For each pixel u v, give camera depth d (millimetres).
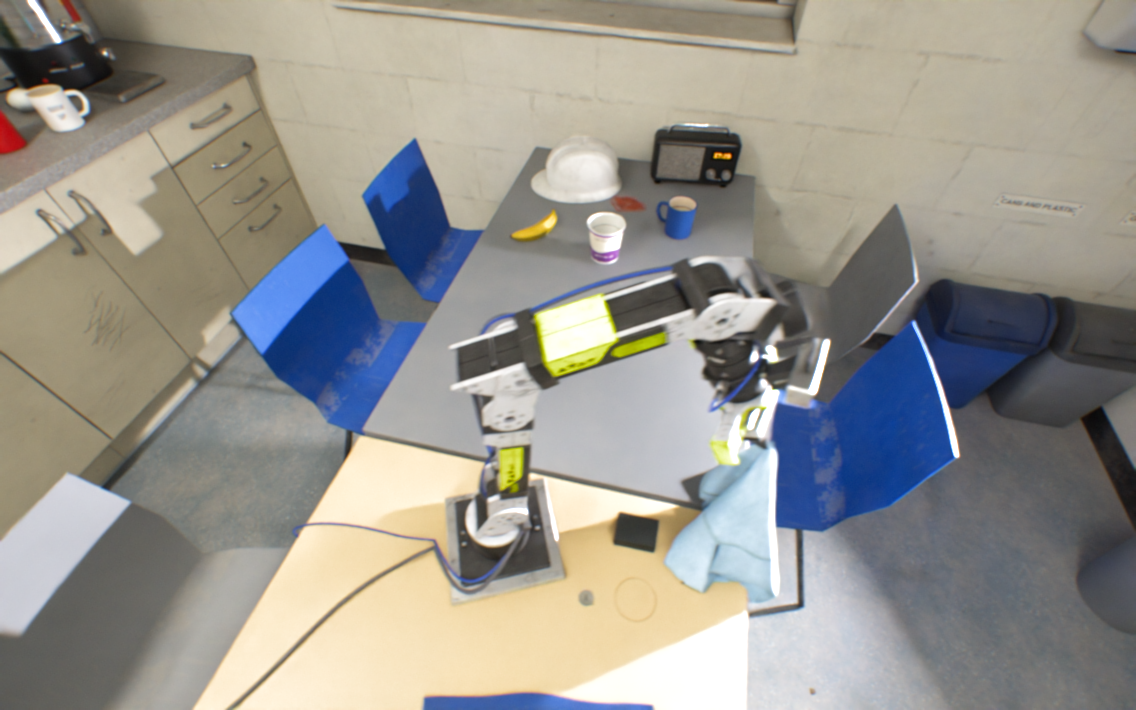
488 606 814
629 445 1013
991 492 1756
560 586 836
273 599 814
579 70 1616
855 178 1670
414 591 826
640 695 740
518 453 619
